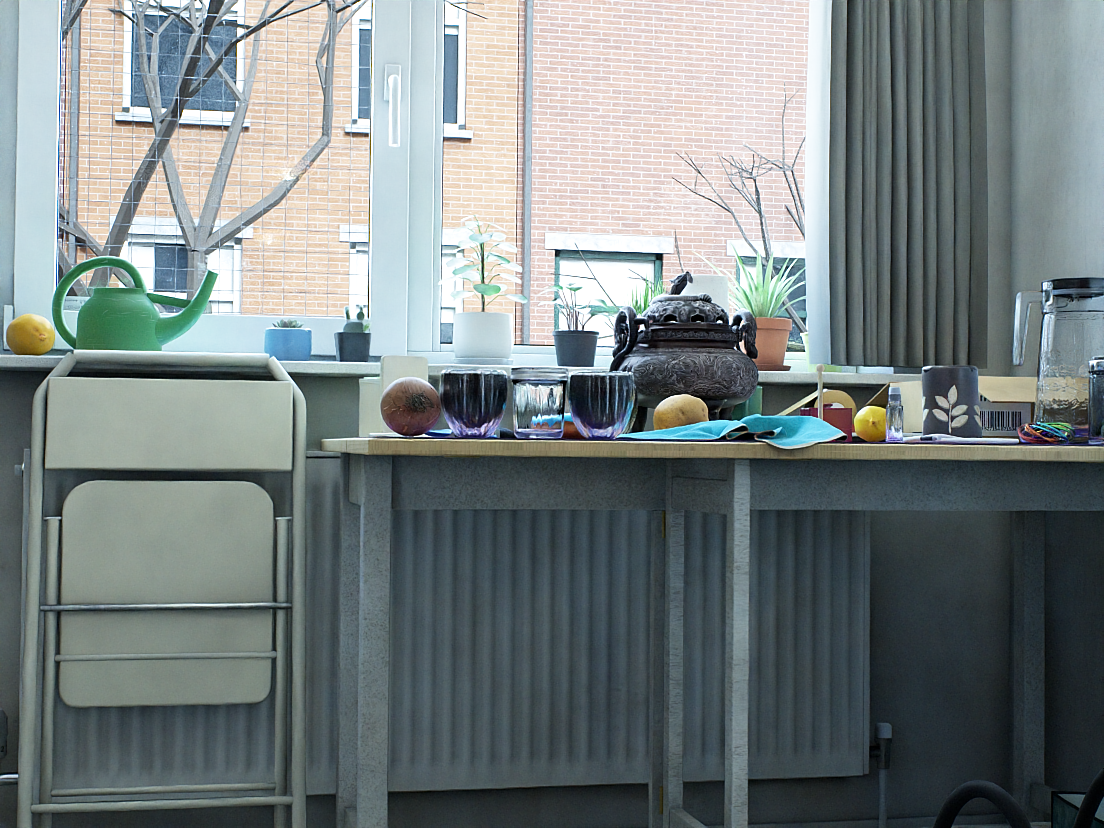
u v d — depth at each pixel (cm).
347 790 261.3
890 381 293.2
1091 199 284.4
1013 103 312.3
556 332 297.6
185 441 261.6
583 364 296.9
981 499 251.1
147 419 261.1
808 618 288.5
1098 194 282.3
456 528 276.4
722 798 297.8
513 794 289.6
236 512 262.0
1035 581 287.7
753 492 243.3
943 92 300.3
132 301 274.3
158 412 261.7
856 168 295.3
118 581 257.0
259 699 259.7
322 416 284.0
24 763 246.8
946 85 300.2
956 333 301.1
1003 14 313.2
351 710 261.8
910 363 298.2
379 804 228.3
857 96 295.4
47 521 255.9
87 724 262.6
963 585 308.8
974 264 305.7
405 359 251.7
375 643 228.7
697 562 284.5
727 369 250.3
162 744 264.9
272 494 269.7
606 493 238.5
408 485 232.4
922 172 299.0
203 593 259.6
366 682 228.3
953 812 130.4
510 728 276.8
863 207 297.2
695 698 283.9
